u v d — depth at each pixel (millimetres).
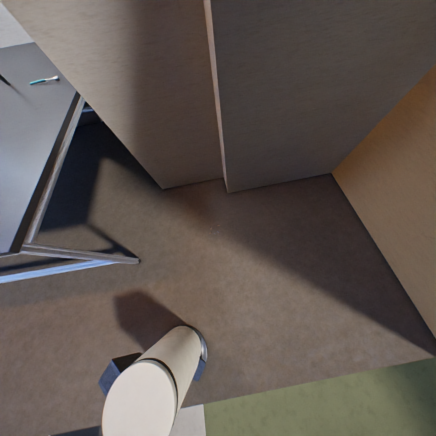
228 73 533
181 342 750
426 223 769
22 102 826
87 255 726
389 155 865
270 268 1047
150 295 1035
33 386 884
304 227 1146
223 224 1206
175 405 511
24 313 1050
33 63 1029
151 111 766
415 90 707
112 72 606
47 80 891
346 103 727
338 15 452
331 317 909
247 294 993
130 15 490
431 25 514
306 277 1007
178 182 1339
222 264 1082
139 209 1324
